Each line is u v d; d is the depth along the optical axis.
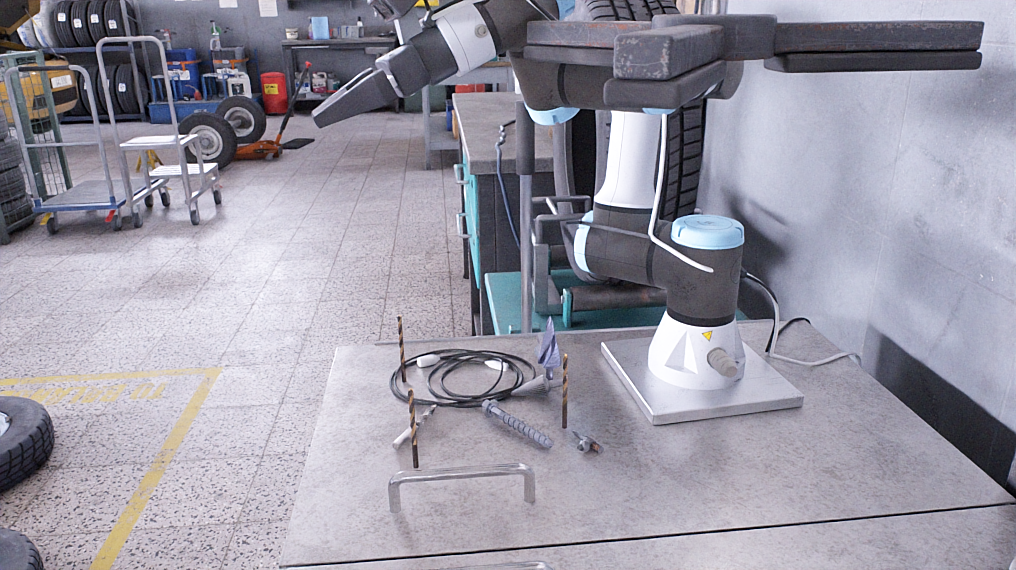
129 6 8.477
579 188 1.707
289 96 8.717
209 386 2.524
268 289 3.392
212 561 1.718
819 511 0.720
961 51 0.533
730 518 0.713
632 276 0.950
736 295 0.912
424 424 0.885
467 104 2.844
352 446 0.843
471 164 1.827
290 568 0.659
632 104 0.360
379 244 4.006
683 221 0.911
